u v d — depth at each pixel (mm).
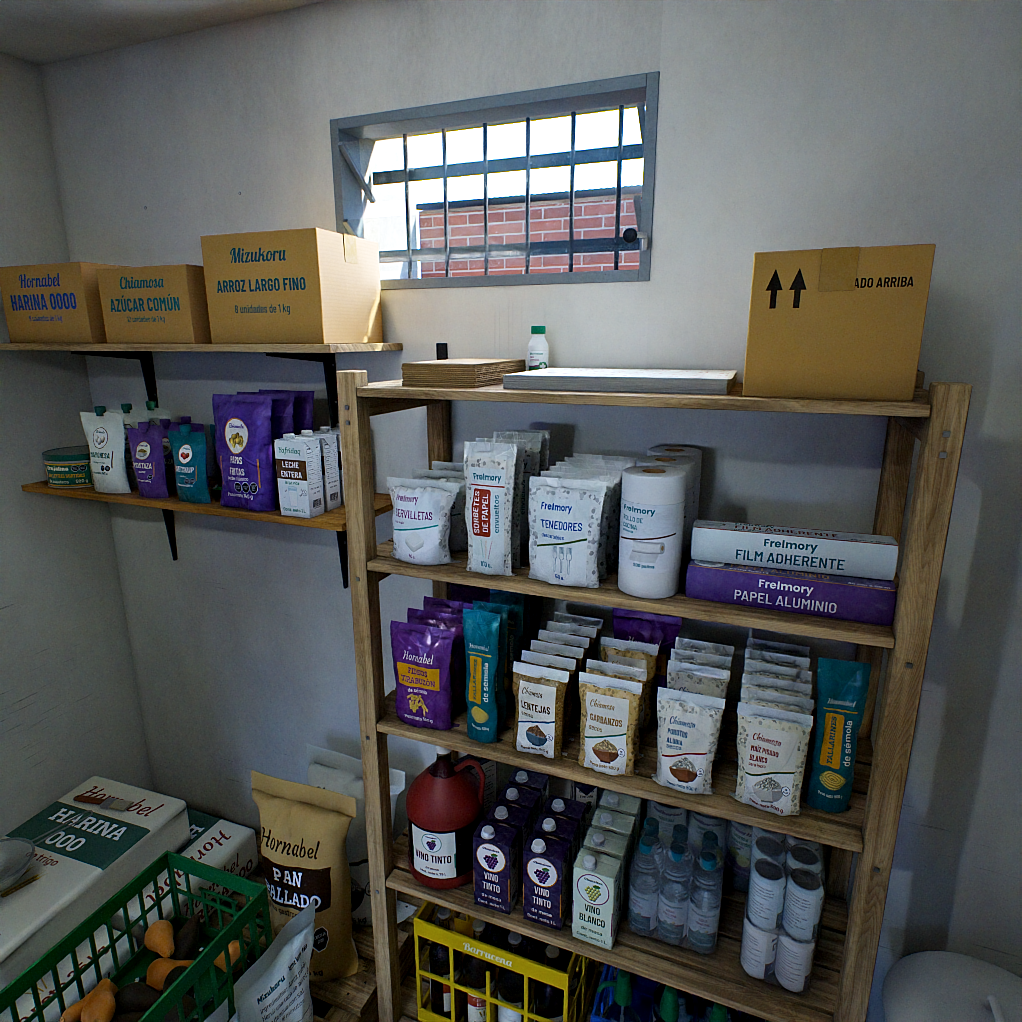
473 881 1500
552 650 1441
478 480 1271
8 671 2000
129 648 2378
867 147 1230
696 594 1182
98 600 2250
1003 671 1345
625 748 1280
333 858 1695
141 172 1876
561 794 1824
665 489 1135
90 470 1899
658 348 1454
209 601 2174
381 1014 1697
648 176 1379
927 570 988
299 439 1557
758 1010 1274
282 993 1501
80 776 2248
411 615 1528
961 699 1387
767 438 1412
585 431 1560
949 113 1174
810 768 1321
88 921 1549
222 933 1511
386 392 1270
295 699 2129
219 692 2259
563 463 1391
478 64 1460
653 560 1166
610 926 1382
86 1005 1466
